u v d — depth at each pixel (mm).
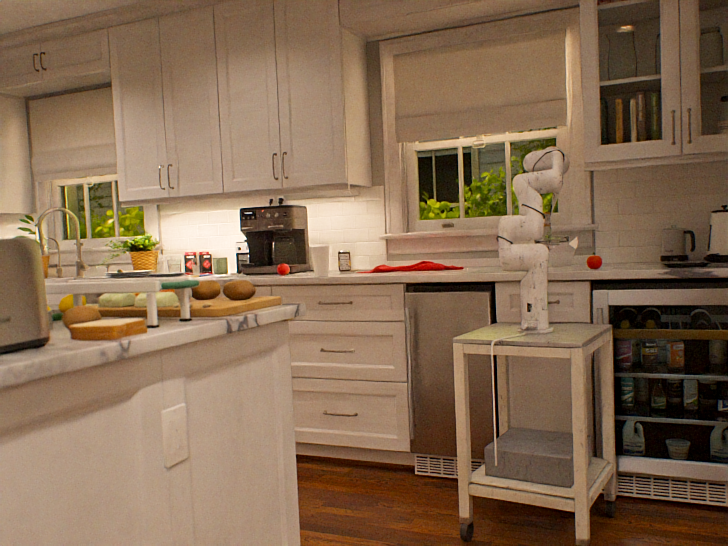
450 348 2922
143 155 3942
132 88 3941
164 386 1351
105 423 1219
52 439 1114
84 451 1174
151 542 1309
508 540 2397
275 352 1741
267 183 3613
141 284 1394
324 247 3214
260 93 3602
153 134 3903
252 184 3650
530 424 2855
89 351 1139
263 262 3710
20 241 1144
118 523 1243
